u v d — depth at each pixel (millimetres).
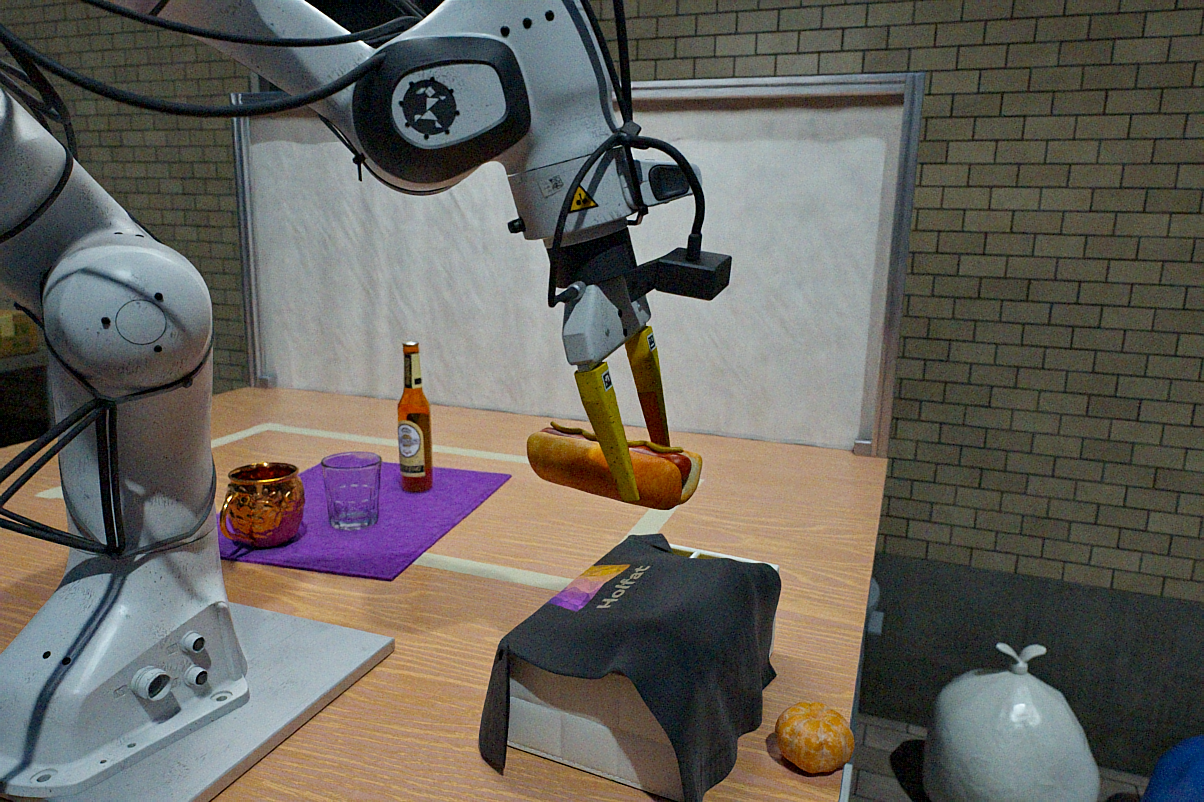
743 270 1615
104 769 626
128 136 2825
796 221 1565
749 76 2065
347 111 631
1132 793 1968
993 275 1950
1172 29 1744
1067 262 1891
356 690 774
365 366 1960
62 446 559
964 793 1776
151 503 674
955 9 1879
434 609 934
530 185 578
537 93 553
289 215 1946
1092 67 1806
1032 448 1989
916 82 1429
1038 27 1828
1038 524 2015
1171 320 1839
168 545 689
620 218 585
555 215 578
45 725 622
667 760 632
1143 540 1939
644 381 686
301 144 1901
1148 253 1832
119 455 653
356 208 1887
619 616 684
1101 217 1851
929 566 2121
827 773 674
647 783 644
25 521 648
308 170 1908
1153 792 1744
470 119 533
